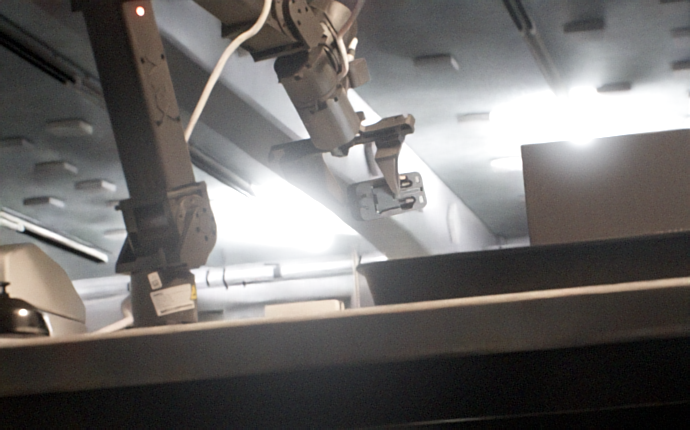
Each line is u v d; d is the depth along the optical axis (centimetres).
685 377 149.1
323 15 200.1
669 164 192.2
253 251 2117.5
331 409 154.2
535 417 219.1
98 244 2008.5
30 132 1496.1
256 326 152.7
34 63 1246.8
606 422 217.5
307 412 154.5
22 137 1510.9
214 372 153.3
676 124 1623.5
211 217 177.5
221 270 2202.8
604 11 1268.5
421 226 1668.8
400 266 154.1
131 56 172.8
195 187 176.8
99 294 2094.1
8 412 159.5
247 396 155.7
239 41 188.2
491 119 1527.5
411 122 202.4
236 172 1686.2
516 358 151.8
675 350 149.4
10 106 1411.6
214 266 2201.7
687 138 191.5
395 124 202.4
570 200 194.1
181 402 156.7
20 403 159.4
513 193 1882.4
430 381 152.9
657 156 192.2
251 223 1947.8
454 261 153.3
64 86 1365.6
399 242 1653.7
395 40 1304.3
